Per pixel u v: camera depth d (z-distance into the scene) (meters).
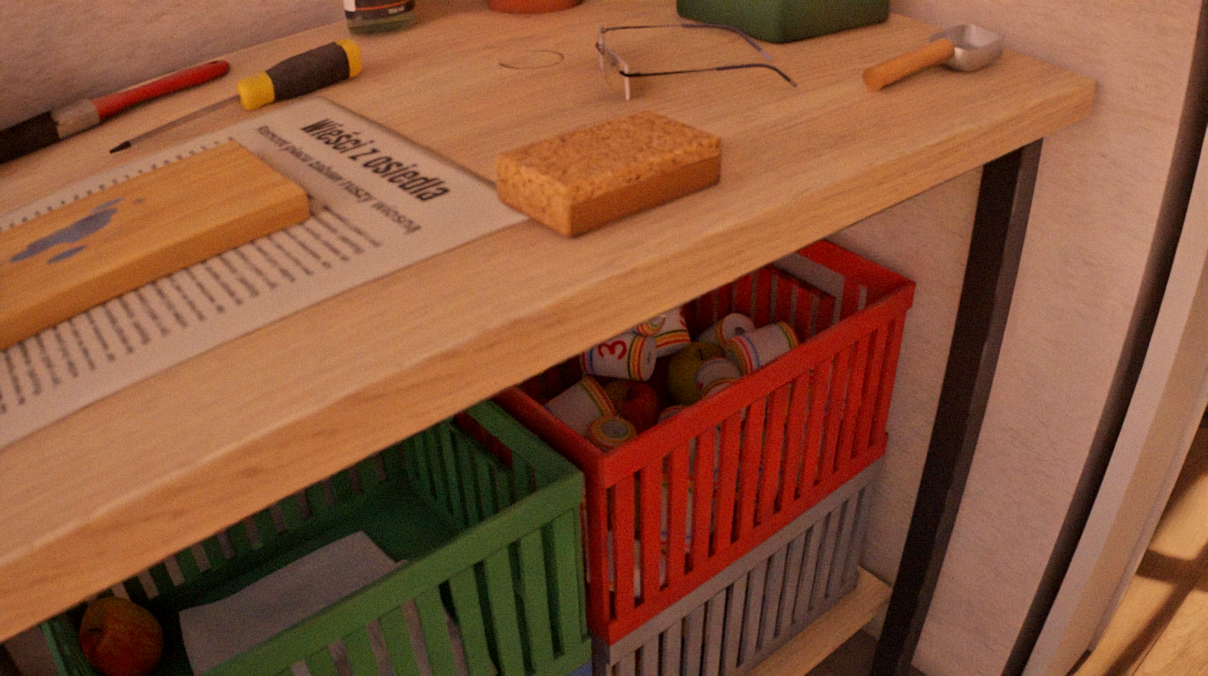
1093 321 0.881
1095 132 0.795
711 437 0.806
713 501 0.930
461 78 0.708
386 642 0.653
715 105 0.649
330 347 0.413
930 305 1.041
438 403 0.423
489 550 0.681
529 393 1.073
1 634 0.312
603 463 0.725
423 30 0.831
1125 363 0.902
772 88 0.681
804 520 0.998
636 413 1.022
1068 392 0.937
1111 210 0.816
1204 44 0.699
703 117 0.630
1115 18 0.727
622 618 0.844
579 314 0.457
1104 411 0.920
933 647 1.257
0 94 0.695
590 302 0.458
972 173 0.926
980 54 0.727
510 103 0.657
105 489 0.337
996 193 0.815
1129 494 0.945
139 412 0.377
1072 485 0.976
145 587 1.043
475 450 0.835
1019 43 0.817
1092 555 0.986
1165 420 0.920
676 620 0.912
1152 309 0.897
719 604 0.957
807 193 0.536
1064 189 0.848
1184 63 0.693
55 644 0.562
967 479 1.098
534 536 0.708
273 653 0.582
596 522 0.772
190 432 0.366
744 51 0.758
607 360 1.041
